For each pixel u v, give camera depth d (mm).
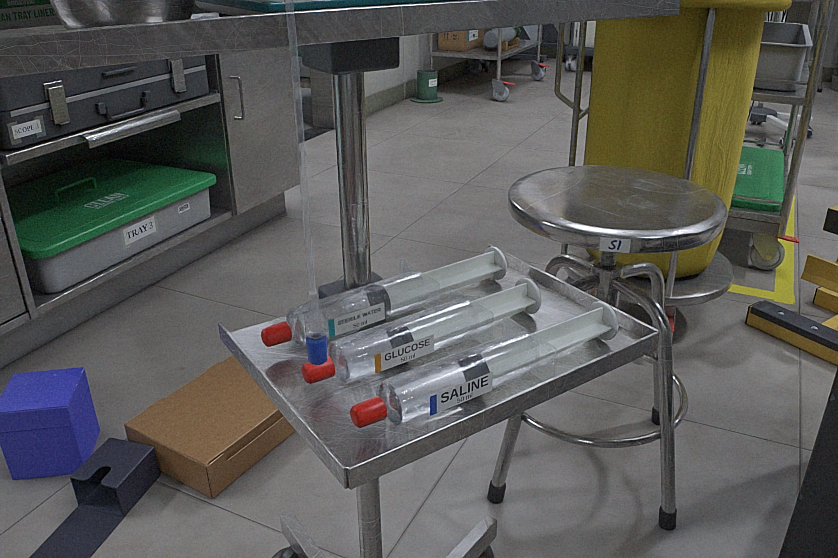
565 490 1246
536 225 1021
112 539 1139
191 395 1379
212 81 2020
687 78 1401
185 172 2111
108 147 2314
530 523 1175
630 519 1180
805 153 3201
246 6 360
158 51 304
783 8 1339
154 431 1277
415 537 1149
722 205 1062
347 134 570
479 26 395
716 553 1110
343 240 615
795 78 1835
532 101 4174
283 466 1305
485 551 1031
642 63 1426
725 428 1398
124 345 1691
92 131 1635
